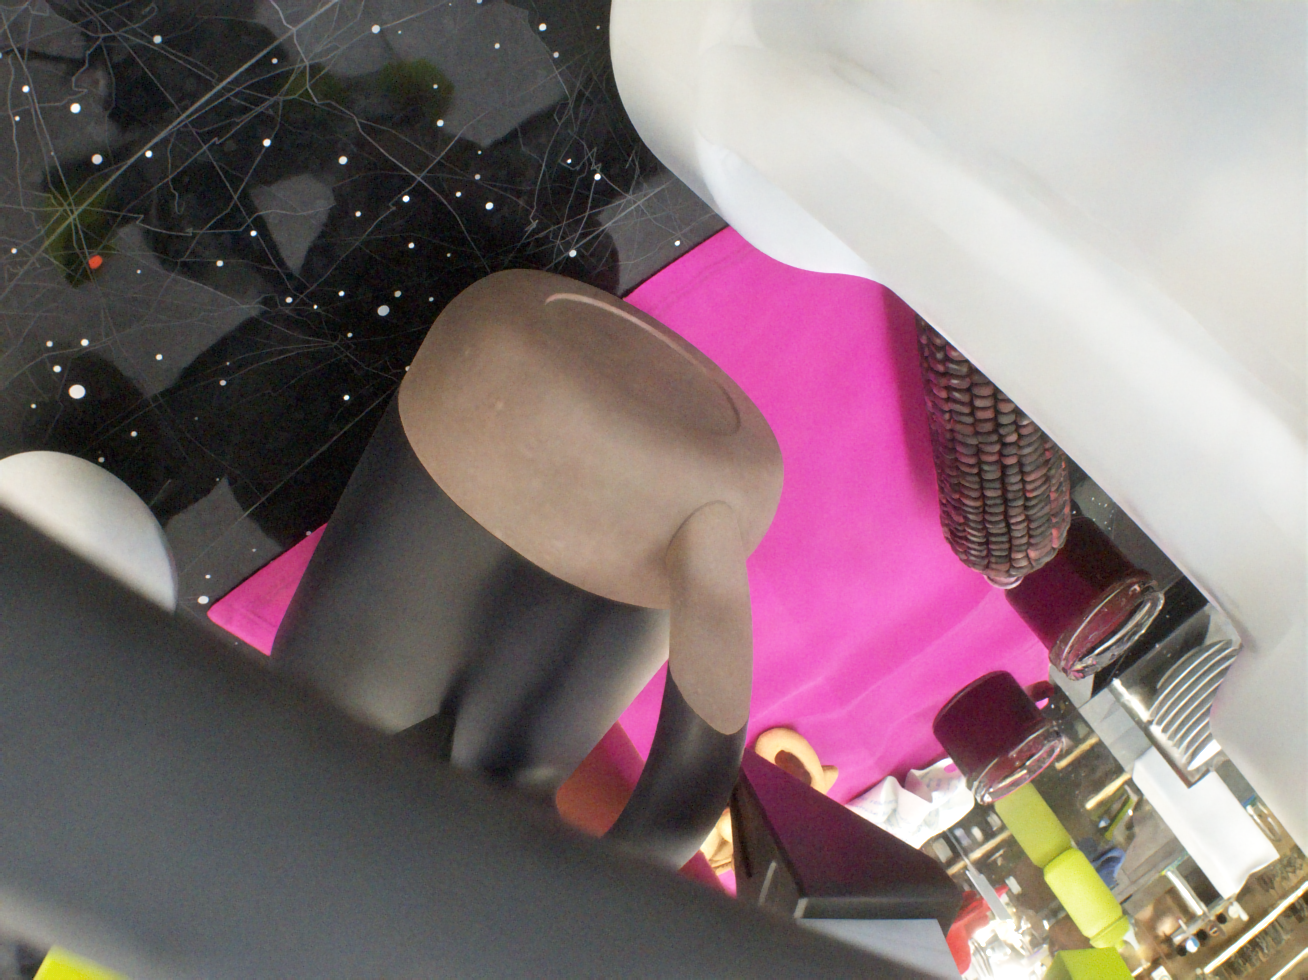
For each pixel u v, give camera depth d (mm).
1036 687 596
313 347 199
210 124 155
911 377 300
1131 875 4385
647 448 158
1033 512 298
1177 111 105
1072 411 95
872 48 143
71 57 133
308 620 193
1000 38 129
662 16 149
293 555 235
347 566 182
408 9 157
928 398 281
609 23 176
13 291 156
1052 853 1267
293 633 199
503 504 160
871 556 368
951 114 143
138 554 174
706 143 152
